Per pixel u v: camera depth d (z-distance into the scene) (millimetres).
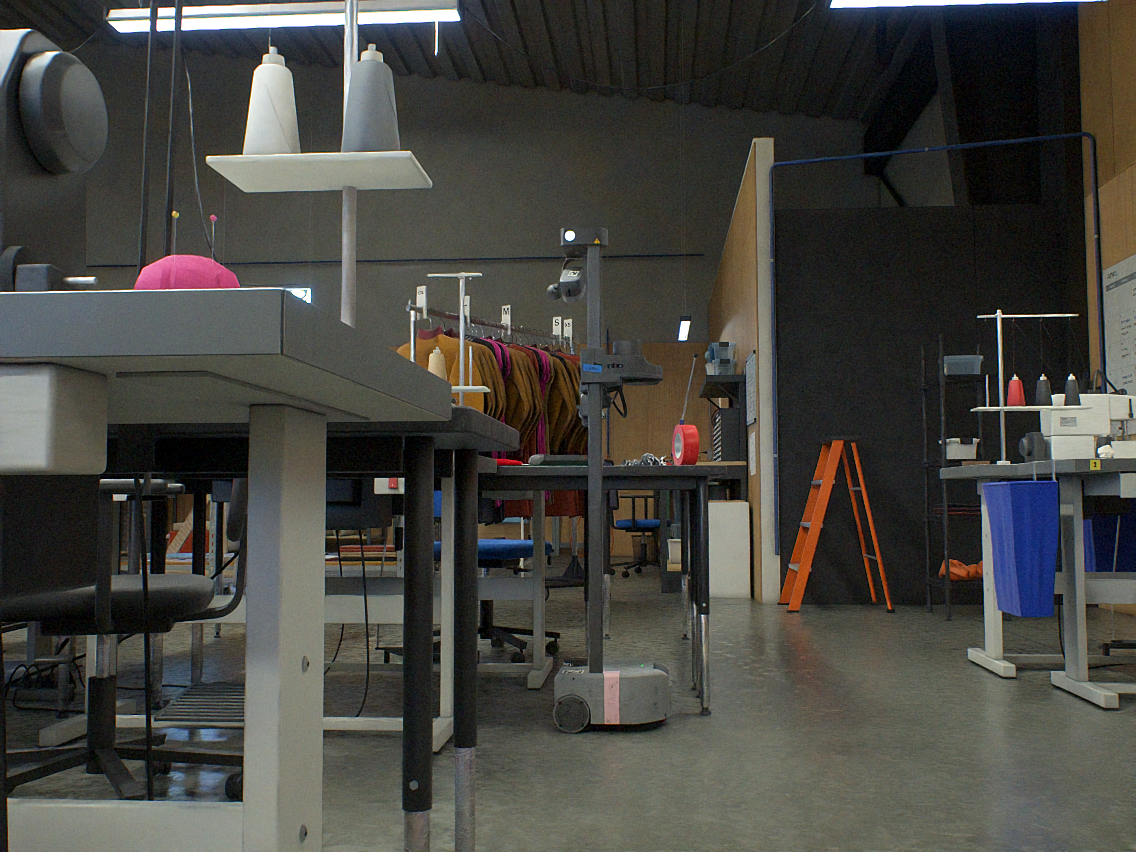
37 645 4071
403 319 13231
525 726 3189
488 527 7894
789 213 7053
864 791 2468
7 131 839
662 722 3240
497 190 13255
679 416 12907
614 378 3154
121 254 13536
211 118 13571
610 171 13172
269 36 12870
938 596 6829
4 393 665
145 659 1205
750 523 7586
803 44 11086
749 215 7467
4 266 816
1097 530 4506
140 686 3901
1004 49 7438
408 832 1243
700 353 12939
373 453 1279
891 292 6973
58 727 2946
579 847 2076
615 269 13089
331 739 3024
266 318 645
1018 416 6867
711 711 3406
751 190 7300
